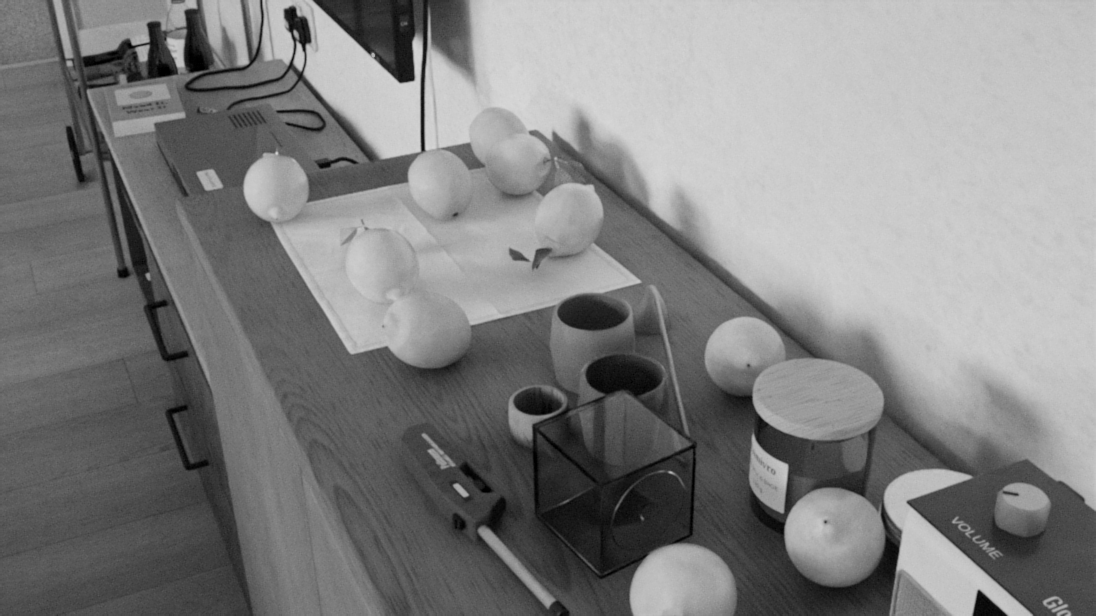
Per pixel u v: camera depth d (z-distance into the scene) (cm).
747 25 105.9
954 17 83.2
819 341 106.8
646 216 131.3
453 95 178.2
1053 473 84.4
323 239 124.2
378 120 216.8
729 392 97.7
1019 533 65.3
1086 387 79.9
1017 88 79.5
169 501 220.0
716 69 112.0
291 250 122.4
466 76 171.5
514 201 130.9
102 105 246.3
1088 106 74.6
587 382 90.9
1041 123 78.3
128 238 269.1
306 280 117.1
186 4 384.3
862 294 99.6
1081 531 65.6
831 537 76.3
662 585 73.0
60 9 407.8
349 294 114.7
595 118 137.2
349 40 222.2
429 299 101.0
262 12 250.6
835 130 98.0
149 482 224.7
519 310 111.7
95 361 259.7
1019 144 80.4
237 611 196.3
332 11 186.9
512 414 93.9
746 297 116.3
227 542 190.0
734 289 118.0
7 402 247.3
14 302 281.5
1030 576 62.8
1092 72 73.8
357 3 173.5
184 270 187.2
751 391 96.5
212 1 341.1
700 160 118.3
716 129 114.3
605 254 120.4
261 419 110.7
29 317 275.7
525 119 155.6
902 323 95.8
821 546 76.7
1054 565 63.4
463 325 101.8
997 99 81.3
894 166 92.4
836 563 76.6
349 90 230.0
